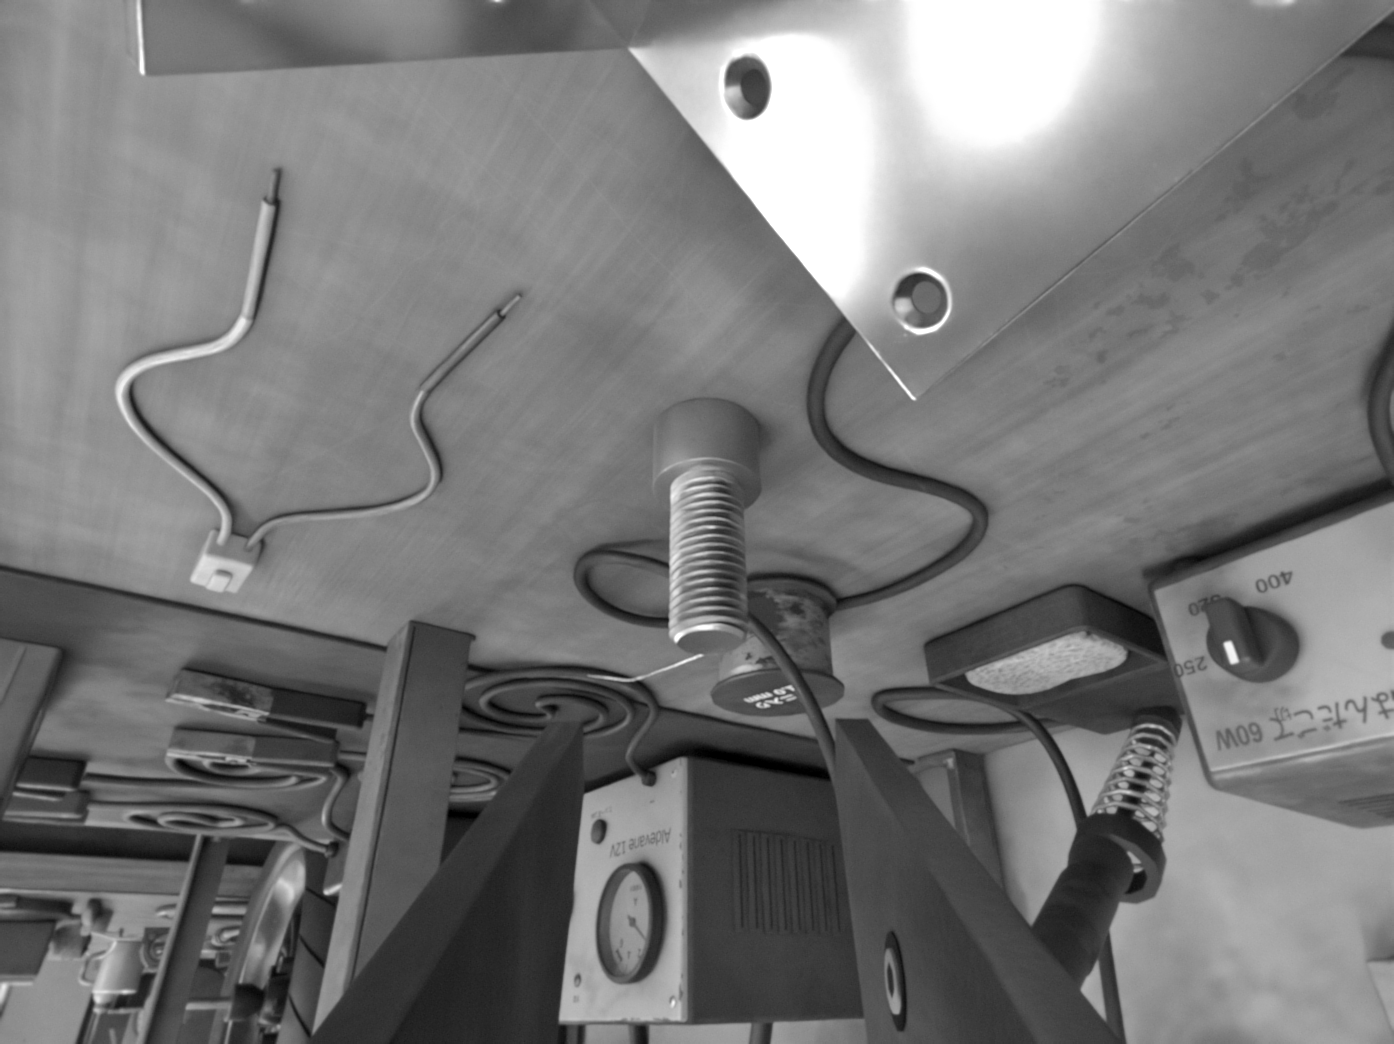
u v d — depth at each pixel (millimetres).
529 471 250
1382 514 250
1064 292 189
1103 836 323
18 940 1092
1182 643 288
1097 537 291
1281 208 170
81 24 135
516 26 115
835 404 224
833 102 120
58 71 142
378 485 255
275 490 256
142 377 210
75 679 388
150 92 145
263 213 164
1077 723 421
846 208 126
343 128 151
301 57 96
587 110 149
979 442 240
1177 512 277
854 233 127
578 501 265
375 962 51
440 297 188
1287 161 160
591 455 243
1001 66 105
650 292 188
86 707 423
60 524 272
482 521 275
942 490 255
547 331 198
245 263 178
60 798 525
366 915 289
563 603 332
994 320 120
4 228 170
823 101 121
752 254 178
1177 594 294
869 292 130
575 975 511
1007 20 102
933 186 117
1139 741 401
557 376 212
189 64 88
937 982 62
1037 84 103
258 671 384
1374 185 165
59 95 145
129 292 185
